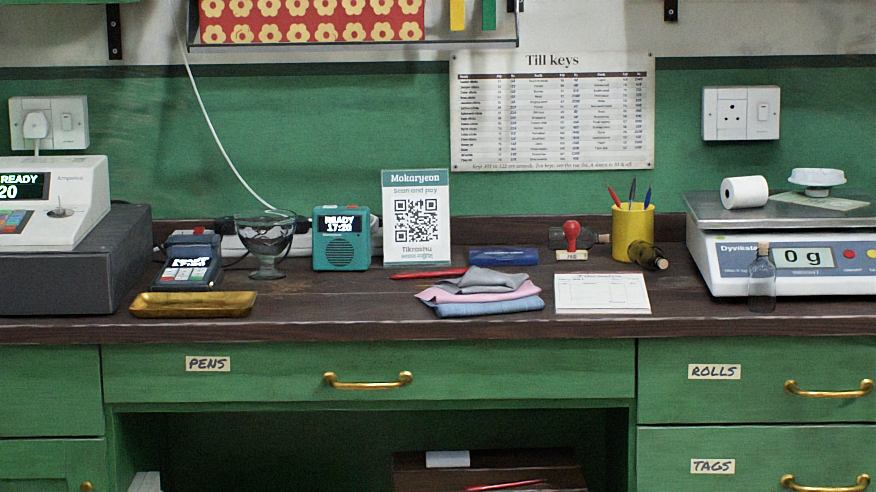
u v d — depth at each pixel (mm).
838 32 2994
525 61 3012
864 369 2629
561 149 3044
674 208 3068
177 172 3074
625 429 2735
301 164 3066
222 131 3056
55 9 3016
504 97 3026
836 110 3023
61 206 2761
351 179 3070
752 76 3014
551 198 3069
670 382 2640
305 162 3065
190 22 2884
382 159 3060
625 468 2744
